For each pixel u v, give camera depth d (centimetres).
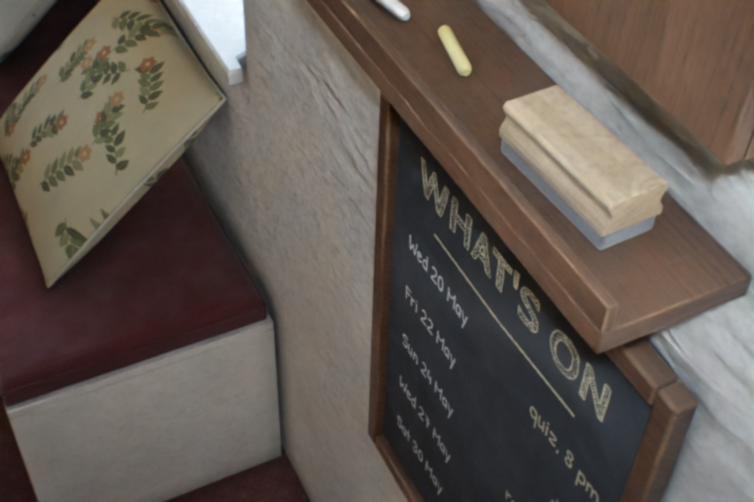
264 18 136.6
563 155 64.8
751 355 66.9
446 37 79.1
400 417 128.9
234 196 180.7
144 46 174.7
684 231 66.1
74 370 165.9
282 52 134.6
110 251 181.0
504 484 105.3
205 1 162.8
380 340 123.8
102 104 173.4
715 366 70.7
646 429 75.2
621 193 62.4
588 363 82.6
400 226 110.1
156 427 182.9
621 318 60.8
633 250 64.8
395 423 131.4
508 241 66.9
